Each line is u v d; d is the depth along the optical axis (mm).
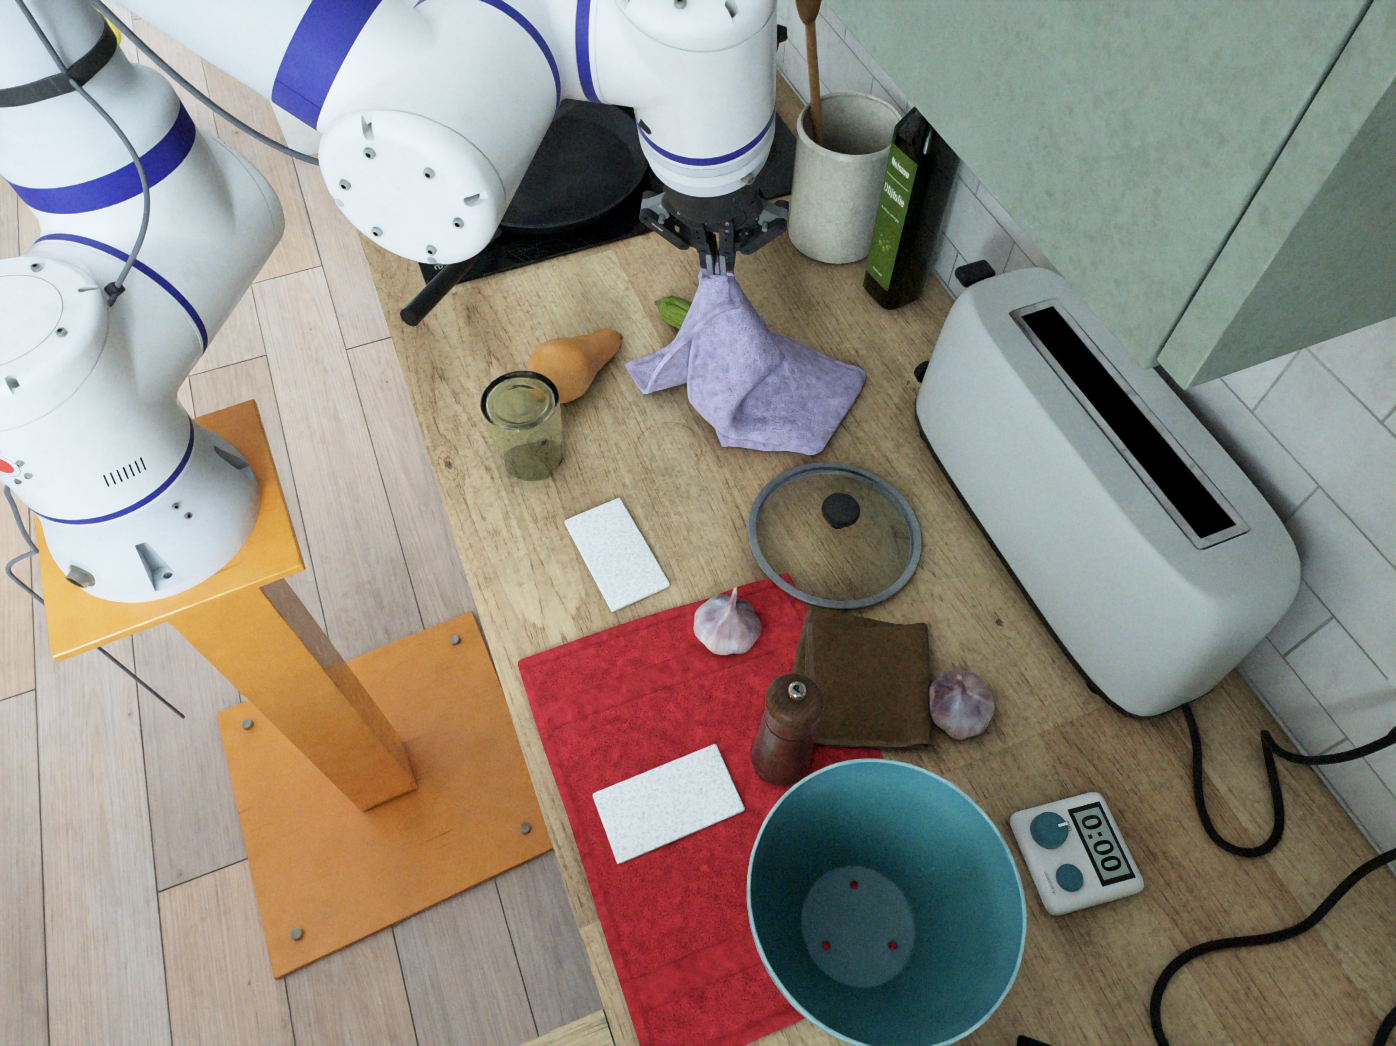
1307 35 251
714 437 988
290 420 2165
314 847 1646
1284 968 719
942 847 708
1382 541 673
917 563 897
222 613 1079
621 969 714
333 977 1549
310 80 503
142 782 1719
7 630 1881
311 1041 1500
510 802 1689
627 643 857
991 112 384
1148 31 299
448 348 1053
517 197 1173
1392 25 231
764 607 877
